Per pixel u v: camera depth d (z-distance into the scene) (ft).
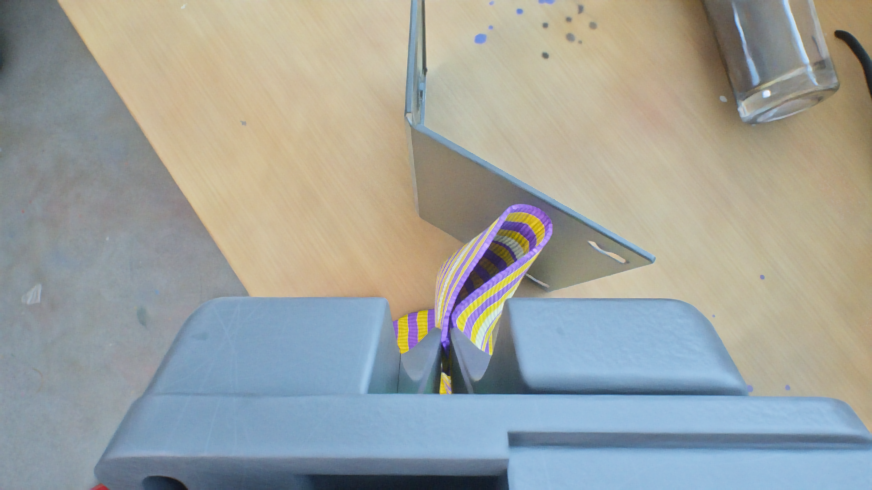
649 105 1.166
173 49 1.161
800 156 1.154
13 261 3.987
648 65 1.184
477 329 0.582
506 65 1.175
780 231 1.121
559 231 0.653
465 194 0.735
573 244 0.672
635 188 1.130
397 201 1.111
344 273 1.081
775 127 1.165
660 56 1.189
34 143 4.160
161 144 1.121
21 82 4.250
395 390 0.174
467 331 0.553
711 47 1.196
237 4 1.185
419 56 0.885
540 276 0.977
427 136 0.595
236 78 1.153
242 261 1.080
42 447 3.753
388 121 1.144
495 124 1.149
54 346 3.882
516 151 1.139
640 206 1.123
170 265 4.013
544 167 1.134
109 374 3.856
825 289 1.101
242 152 1.122
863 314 1.093
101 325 3.918
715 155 1.149
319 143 1.130
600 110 1.161
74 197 4.089
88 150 4.161
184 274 4.003
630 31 1.198
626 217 1.118
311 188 1.112
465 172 0.641
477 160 0.588
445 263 0.752
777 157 1.152
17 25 4.340
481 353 0.363
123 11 1.175
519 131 1.147
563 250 0.724
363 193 1.113
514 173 1.129
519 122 1.151
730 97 1.175
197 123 1.131
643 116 1.161
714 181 1.138
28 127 4.183
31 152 4.146
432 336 0.441
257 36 1.172
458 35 1.185
